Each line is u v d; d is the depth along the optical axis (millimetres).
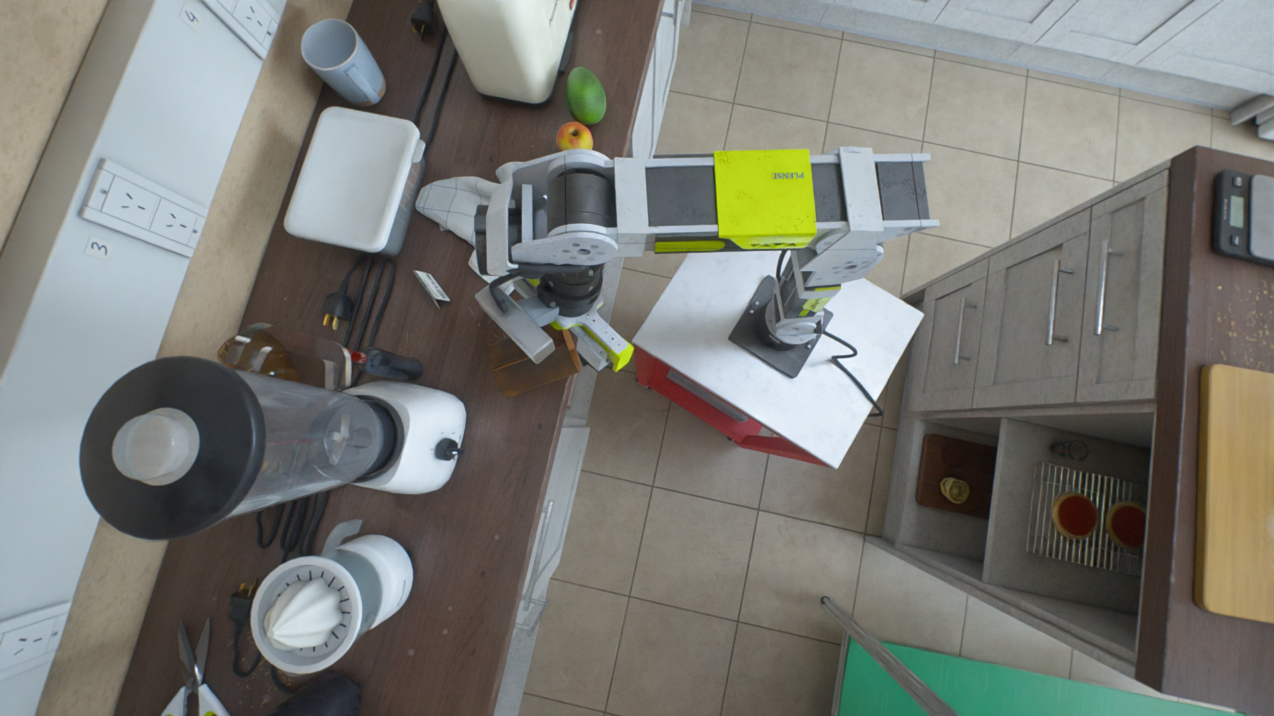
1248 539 654
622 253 351
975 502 1375
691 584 1529
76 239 460
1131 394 777
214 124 569
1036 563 1037
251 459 327
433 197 733
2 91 422
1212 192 741
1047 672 1486
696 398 1392
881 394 1609
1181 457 685
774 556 1539
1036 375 995
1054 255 1014
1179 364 713
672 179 324
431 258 733
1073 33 1550
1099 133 1737
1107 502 1054
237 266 699
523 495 683
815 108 1756
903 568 1532
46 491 478
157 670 653
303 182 667
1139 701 1262
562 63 754
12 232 447
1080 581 1032
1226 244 714
